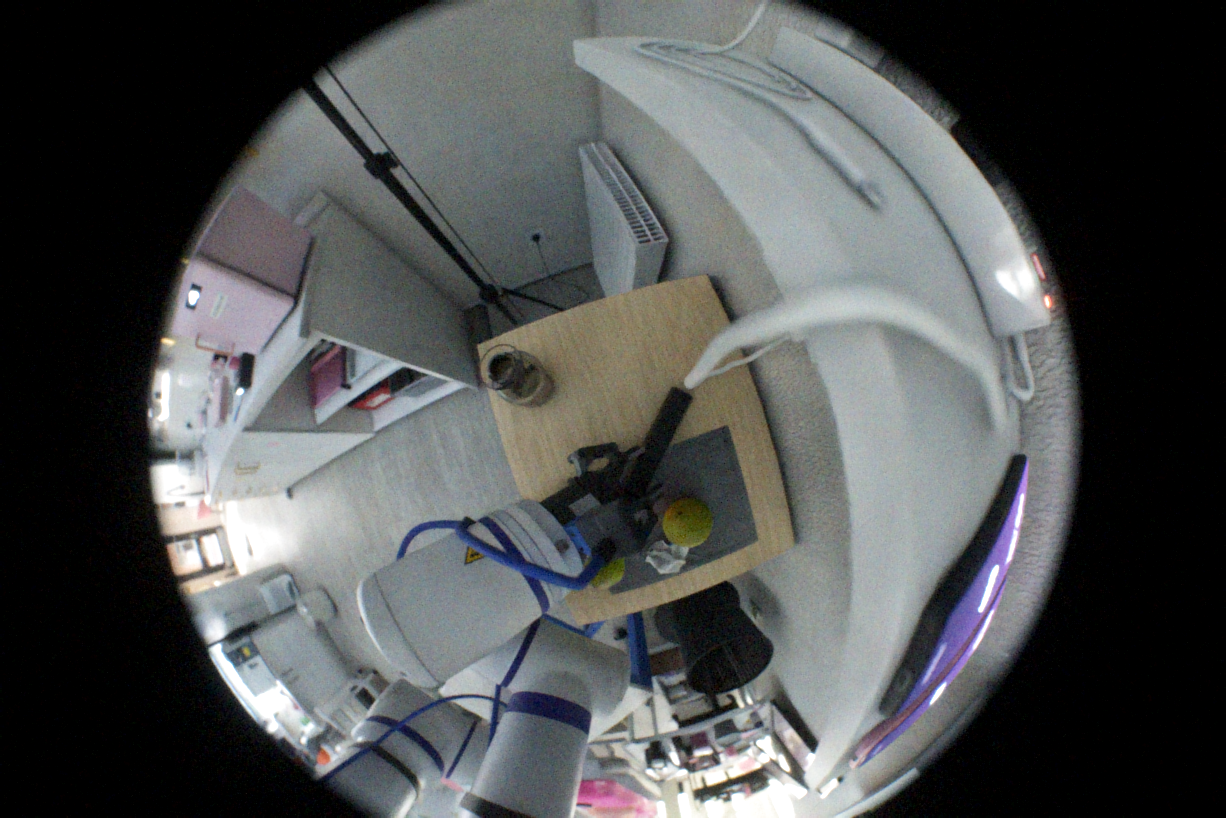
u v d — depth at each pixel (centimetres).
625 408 38.3
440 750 14.1
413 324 72.5
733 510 37.6
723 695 109.8
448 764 12.8
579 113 40.3
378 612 9.6
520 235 86.0
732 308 39.0
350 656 108.3
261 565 109.6
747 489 37.8
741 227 27.2
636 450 34.5
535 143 47.4
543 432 38.2
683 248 45.3
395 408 104.8
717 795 38.8
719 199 27.8
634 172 46.4
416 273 76.9
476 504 114.9
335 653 101.5
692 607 60.2
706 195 29.8
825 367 5.1
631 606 37.2
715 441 38.0
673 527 31.9
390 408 104.8
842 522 26.5
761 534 37.6
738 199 5.2
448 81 16.8
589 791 36.0
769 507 37.7
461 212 62.7
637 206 43.9
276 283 19.6
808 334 5.3
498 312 118.3
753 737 46.5
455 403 116.7
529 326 38.8
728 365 32.0
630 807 32.3
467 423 116.3
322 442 78.0
